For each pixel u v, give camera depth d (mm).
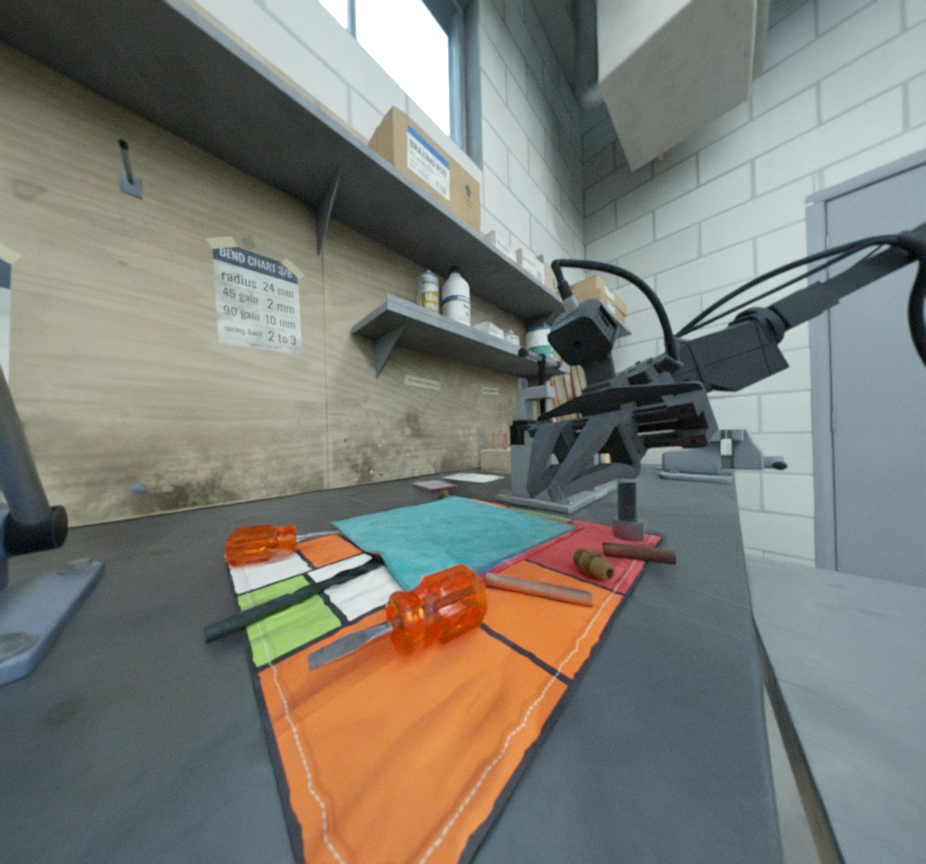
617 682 131
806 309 240
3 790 96
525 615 179
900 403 1096
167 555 295
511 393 1215
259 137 488
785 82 1284
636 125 1329
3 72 367
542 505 437
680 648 151
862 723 206
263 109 447
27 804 92
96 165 420
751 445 604
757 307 258
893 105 1089
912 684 236
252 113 452
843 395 1192
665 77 1151
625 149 1440
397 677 135
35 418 379
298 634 166
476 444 1040
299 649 155
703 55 1087
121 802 92
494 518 376
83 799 93
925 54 1040
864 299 1151
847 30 1162
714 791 91
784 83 1287
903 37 1071
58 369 393
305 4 661
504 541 294
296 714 118
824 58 1205
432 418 888
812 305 238
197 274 499
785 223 1292
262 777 98
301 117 460
